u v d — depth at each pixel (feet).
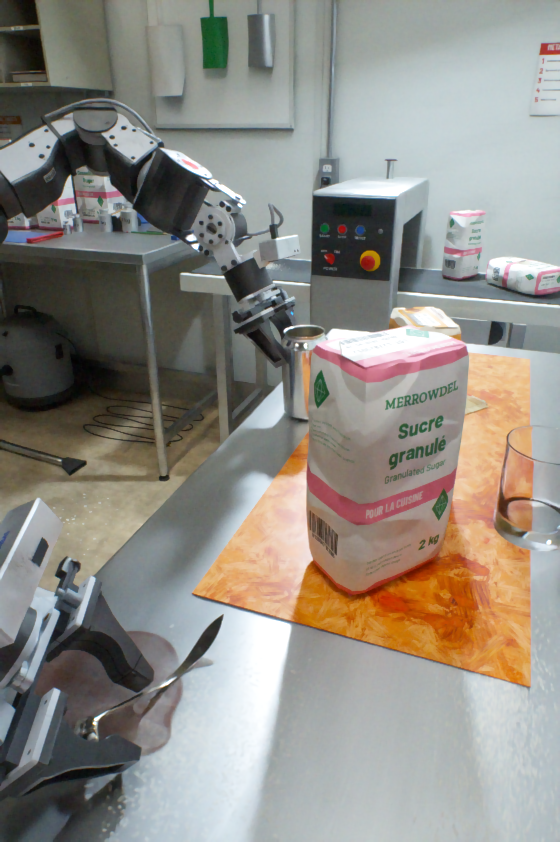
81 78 7.484
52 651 1.301
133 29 7.754
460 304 5.928
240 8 7.155
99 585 1.376
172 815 1.167
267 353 2.575
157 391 7.188
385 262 5.633
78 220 7.456
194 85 7.724
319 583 1.749
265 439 2.562
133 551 1.890
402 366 1.417
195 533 1.973
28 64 7.522
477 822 1.155
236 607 1.670
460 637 1.564
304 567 1.812
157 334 9.642
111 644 1.360
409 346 1.510
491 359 3.416
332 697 1.407
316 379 1.538
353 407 1.438
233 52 7.390
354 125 7.309
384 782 1.225
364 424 1.437
